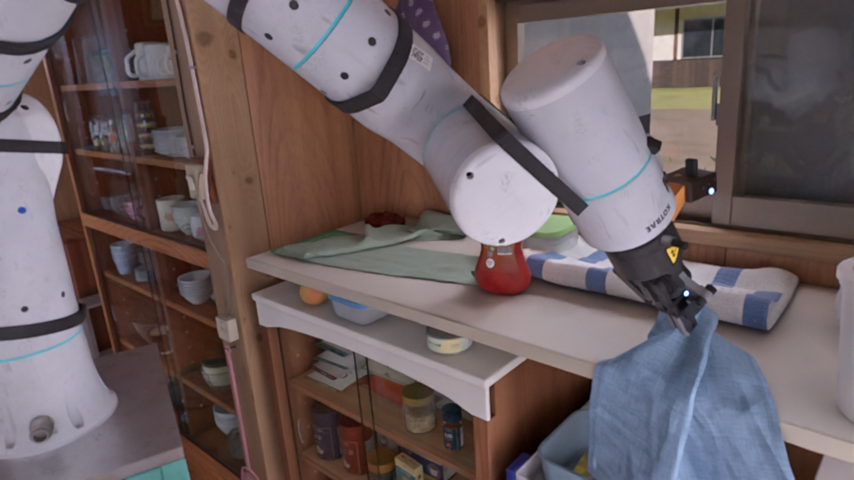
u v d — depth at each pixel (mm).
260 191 1341
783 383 655
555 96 476
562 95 475
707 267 957
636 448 688
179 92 1265
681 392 648
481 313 886
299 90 1382
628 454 701
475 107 558
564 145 504
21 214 683
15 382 704
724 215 991
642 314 846
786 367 686
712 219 1006
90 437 742
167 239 1595
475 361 939
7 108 570
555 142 505
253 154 1314
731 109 943
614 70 497
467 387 919
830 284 892
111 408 793
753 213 961
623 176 521
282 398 1356
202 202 1272
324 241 1254
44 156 703
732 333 774
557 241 1103
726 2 910
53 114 2679
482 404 906
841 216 882
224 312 1392
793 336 755
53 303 719
